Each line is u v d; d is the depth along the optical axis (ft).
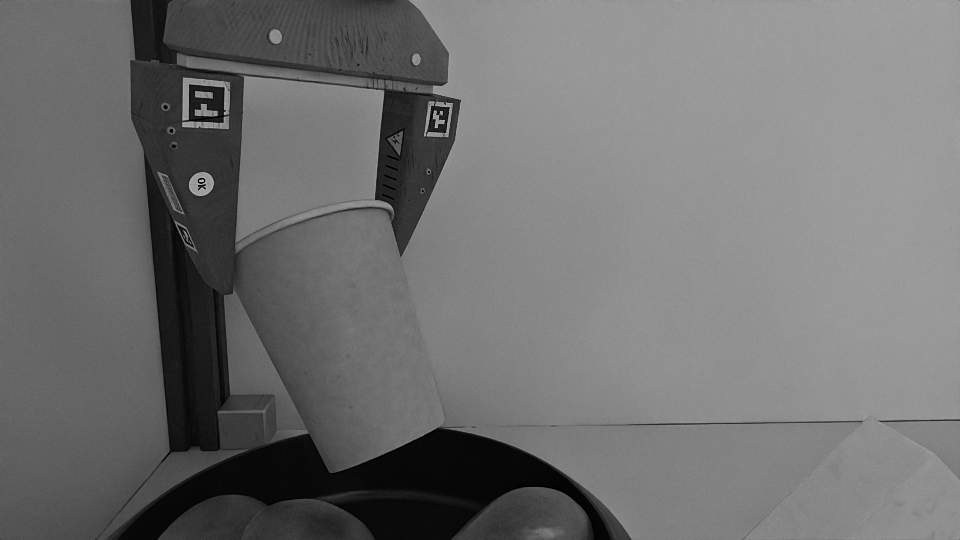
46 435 1.167
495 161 1.751
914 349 1.977
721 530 1.426
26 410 1.109
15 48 1.074
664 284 1.866
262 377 1.828
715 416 1.971
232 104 0.797
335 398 0.886
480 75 1.699
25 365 1.106
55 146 1.190
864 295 1.924
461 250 1.796
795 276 1.893
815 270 1.894
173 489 1.210
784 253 1.875
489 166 1.752
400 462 1.509
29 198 1.114
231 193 0.842
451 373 1.872
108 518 1.394
